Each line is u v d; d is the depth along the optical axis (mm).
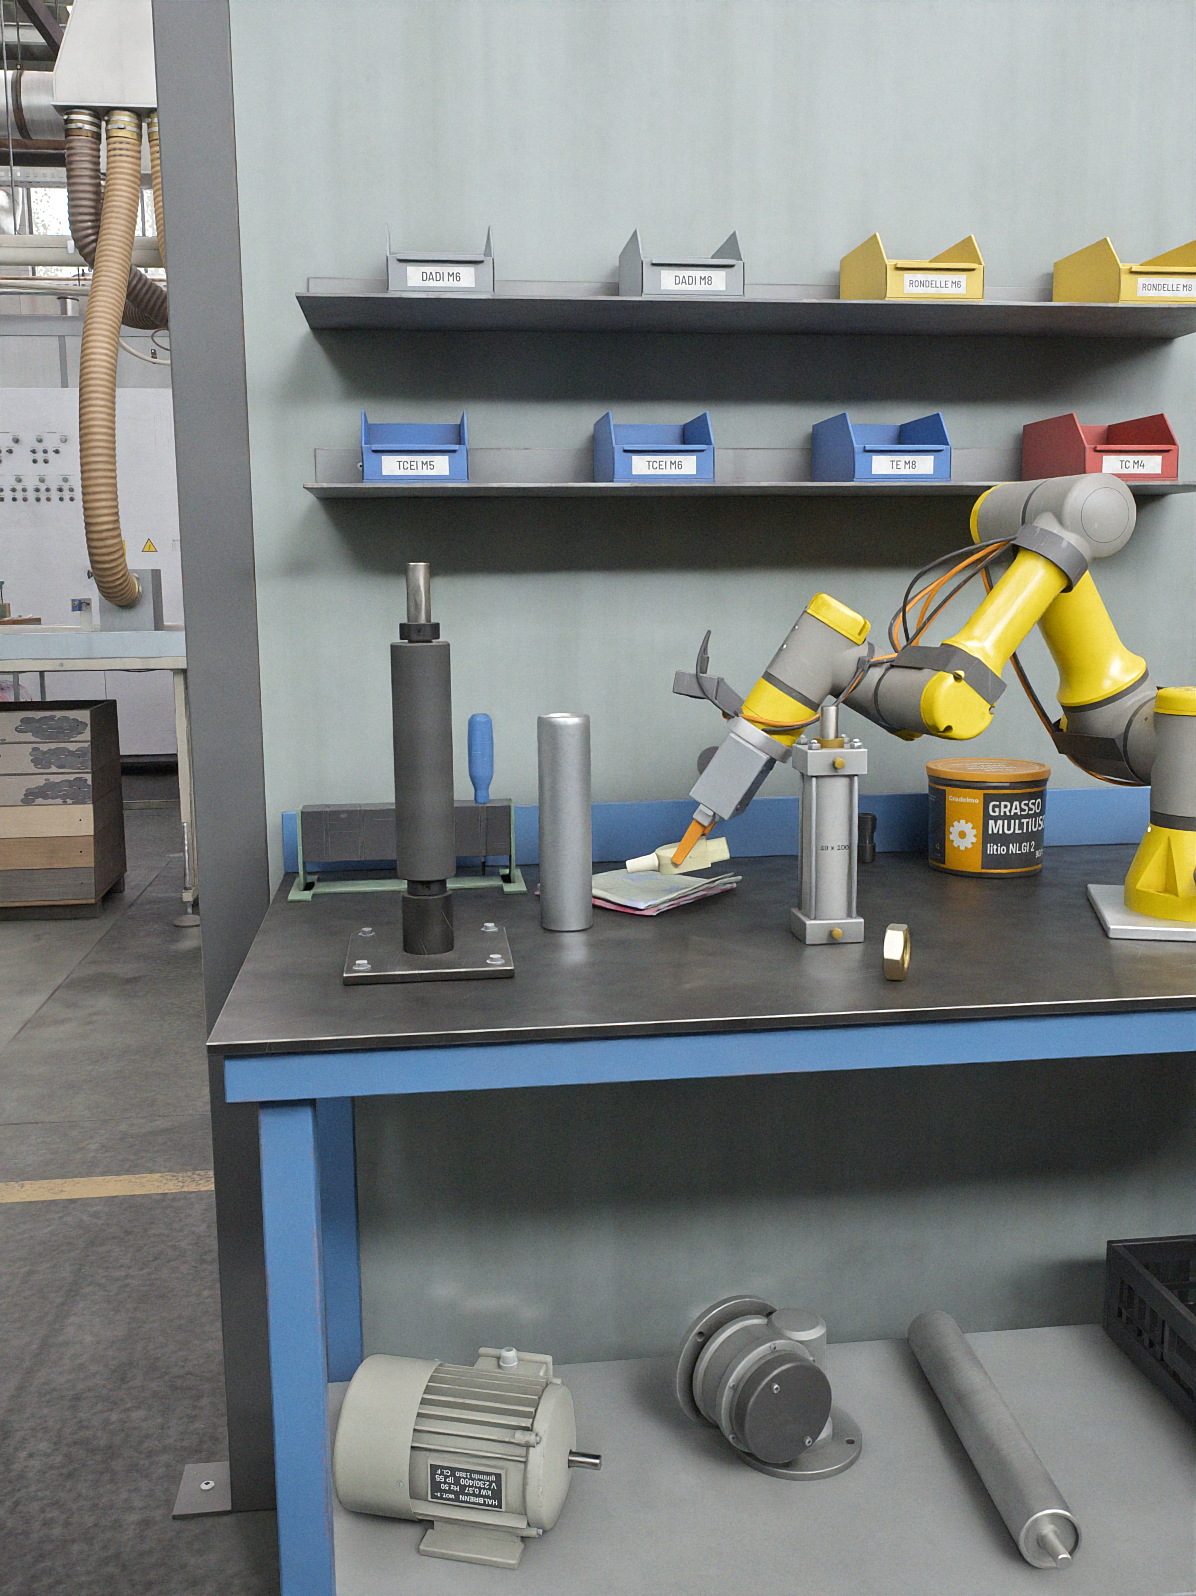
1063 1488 1418
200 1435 1890
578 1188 1725
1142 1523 1365
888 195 1598
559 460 1591
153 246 5068
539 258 1561
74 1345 2115
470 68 1524
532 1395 1357
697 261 1405
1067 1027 1107
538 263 1562
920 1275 1798
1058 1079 1782
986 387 1643
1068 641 1377
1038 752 1716
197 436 1544
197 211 1511
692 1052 1072
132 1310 2215
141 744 8144
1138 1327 1626
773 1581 1292
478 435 1581
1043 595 1255
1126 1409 1551
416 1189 1700
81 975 4095
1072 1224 1814
